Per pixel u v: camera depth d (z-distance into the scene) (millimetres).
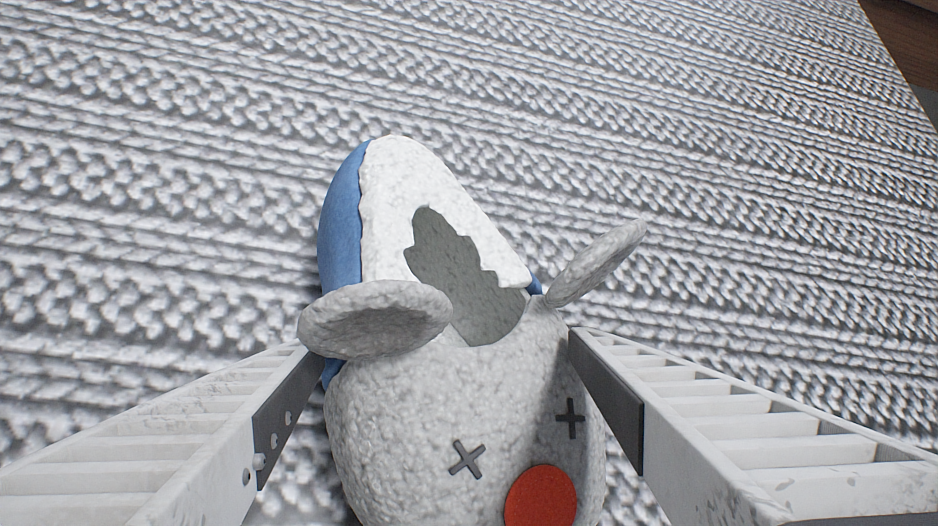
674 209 315
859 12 527
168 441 101
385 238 180
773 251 321
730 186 340
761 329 289
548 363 178
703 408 113
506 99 321
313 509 190
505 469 163
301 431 201
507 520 161
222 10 293
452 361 166
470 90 316
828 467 85
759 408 114
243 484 108
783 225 336
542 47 355
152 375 196
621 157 324
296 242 238
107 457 100
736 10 456
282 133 264
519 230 276
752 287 302
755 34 445
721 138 361
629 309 271
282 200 246
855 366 295
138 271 213
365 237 183
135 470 90
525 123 315
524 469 166
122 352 197
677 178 329
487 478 161
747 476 83
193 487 87
